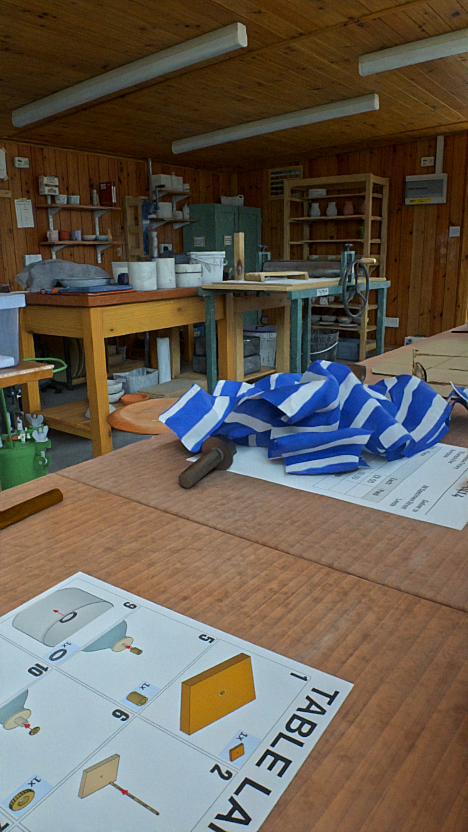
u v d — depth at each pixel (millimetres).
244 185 6235
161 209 5320
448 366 773
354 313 5824
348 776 170
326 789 166
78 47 2626
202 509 357
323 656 224
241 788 166
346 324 5580
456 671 213
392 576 279
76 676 213
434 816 156
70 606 257
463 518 338
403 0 2317
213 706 198
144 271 2847
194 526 335
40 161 4431
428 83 3459
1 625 243
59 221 4665
